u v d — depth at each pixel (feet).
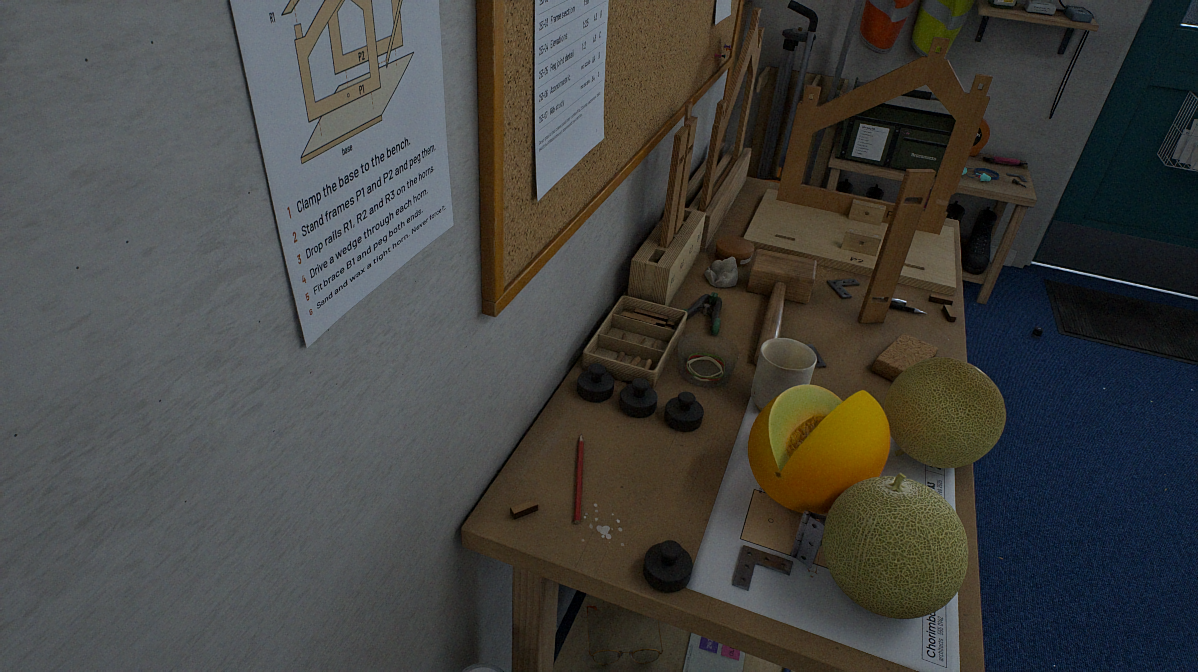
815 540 2.840
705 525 3.061
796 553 2.947
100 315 1.241
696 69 4.734
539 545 2.918
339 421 2.001
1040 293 10.031
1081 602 5.921
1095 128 9.548
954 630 2.733
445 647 3.251
